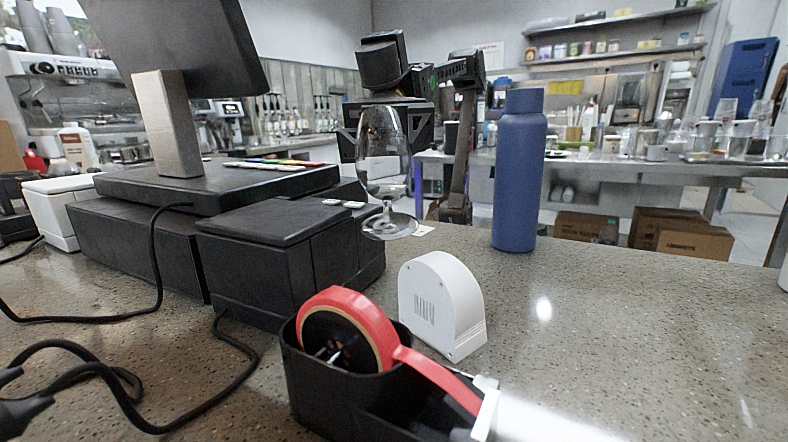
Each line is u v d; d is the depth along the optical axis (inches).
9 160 45.00
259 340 14.44
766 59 173.27
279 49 134.71
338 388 8.92
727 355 12.77
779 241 51.47
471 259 21.30
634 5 131.10
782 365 12.26
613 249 22.03
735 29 187.83
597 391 11.33
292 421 10.62
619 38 135.96
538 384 11.67
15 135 70.80
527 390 11.44
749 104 180.51
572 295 16.95
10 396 12.15
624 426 10.11
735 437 9.74
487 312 15.78
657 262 20.09
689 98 119.71
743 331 14.03
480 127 82.15
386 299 17.16
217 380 12.37
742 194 160.10
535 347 13.42
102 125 76.95
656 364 12.41
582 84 144.98
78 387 12.38
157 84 19.21
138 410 11.29
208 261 15.07
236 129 107.67
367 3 179.56
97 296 18.60
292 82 142.71
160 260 18.02
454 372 9.94
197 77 20.19
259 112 130.56
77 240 23.39
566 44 139.48
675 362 12.48
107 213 20.02
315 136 139.66
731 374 11.90
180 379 12.50
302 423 10.36
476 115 79.84
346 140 15.69
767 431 9.90
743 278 18.06
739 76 179.36
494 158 67.38
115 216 19.35
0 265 23.15
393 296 17.41
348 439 9.37
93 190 24.96
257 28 125.25
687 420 10.26
